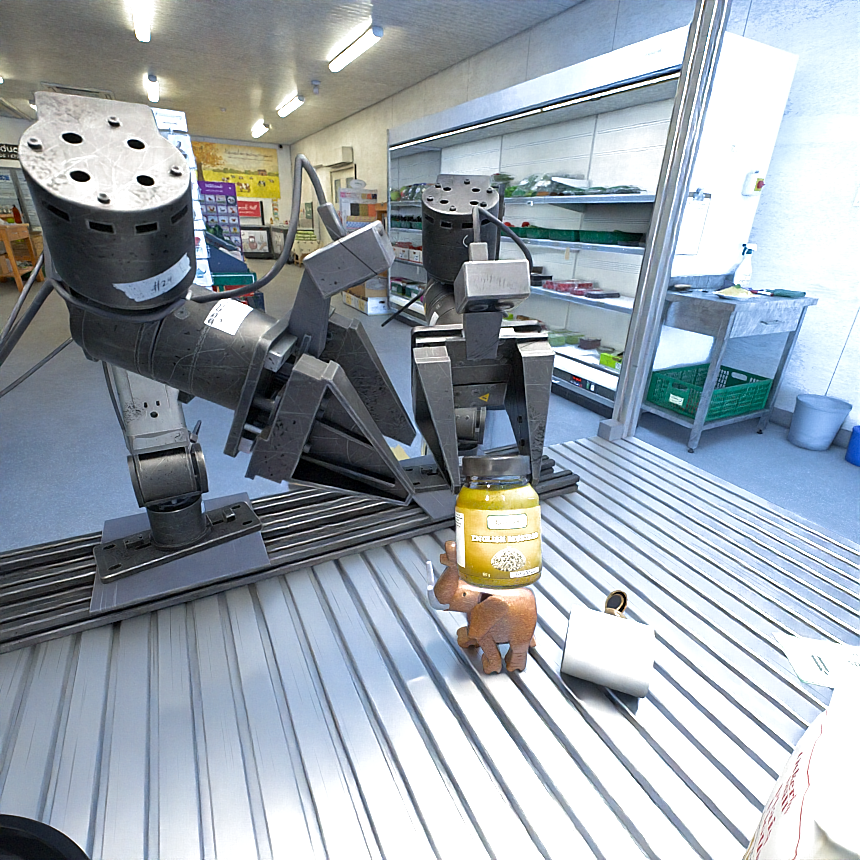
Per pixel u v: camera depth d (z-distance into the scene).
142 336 0.253
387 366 4.196
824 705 0.486
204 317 0.259
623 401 1.070
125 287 0.219
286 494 0.758
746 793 0.414
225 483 2.292
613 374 3.243
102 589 0.548
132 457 0.547
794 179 2.952
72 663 0.513
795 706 0.484
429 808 0.388
